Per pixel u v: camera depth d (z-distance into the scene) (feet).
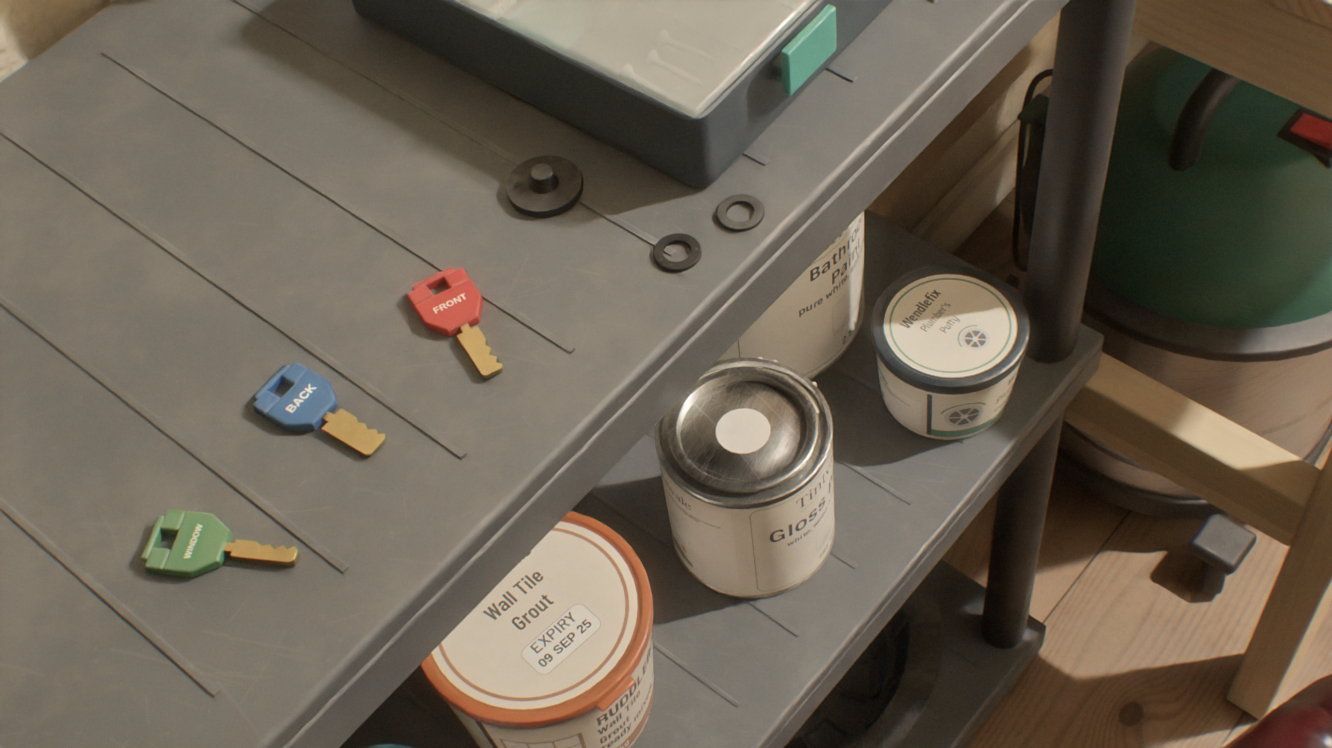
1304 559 4.172
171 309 2.109
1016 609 4.533
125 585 1.869
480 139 2.237
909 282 3.476
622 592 2.962
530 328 2.036
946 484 3.441
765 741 3.147
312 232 2.167
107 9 2.477
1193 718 4.893
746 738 3.147
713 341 2.099
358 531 1.883
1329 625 5.029
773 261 2.122
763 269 2.113
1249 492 4.133
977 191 5.902
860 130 2.185
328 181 2.219
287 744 1.777
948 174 5.740
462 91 2.300
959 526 3.471
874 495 3.442
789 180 2.143
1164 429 4.196
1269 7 3.067
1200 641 5.037
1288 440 4.830
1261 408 4.622
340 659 1.788
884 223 3.882
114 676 1.801
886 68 2.249
